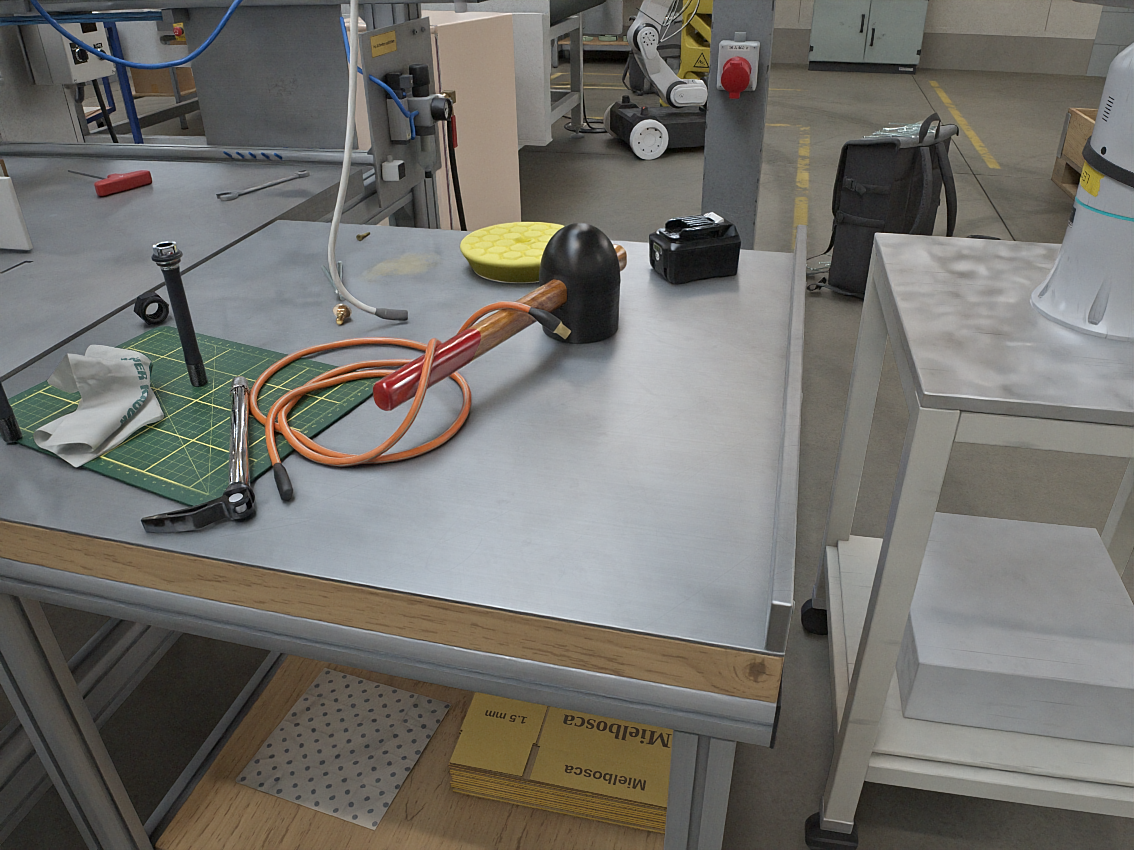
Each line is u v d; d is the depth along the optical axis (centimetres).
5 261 107.9
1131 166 80.1
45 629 72.2
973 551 119.5
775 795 122.5
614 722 96.4
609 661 51.7
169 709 137.7
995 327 88.8
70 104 219.3
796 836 116.8
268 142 177.7
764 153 454.8
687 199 381.9
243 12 164.9
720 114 205.7
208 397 74.7
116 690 102.0
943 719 105.8
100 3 164.8
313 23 162.6
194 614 60.7
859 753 101.8
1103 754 101.2
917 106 567.4
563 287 80.0
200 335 86.1
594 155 455.7
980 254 108.1
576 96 472.5
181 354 82.4
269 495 62.2
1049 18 674.4
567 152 462.6
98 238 114.9
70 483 64.0
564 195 390.4
